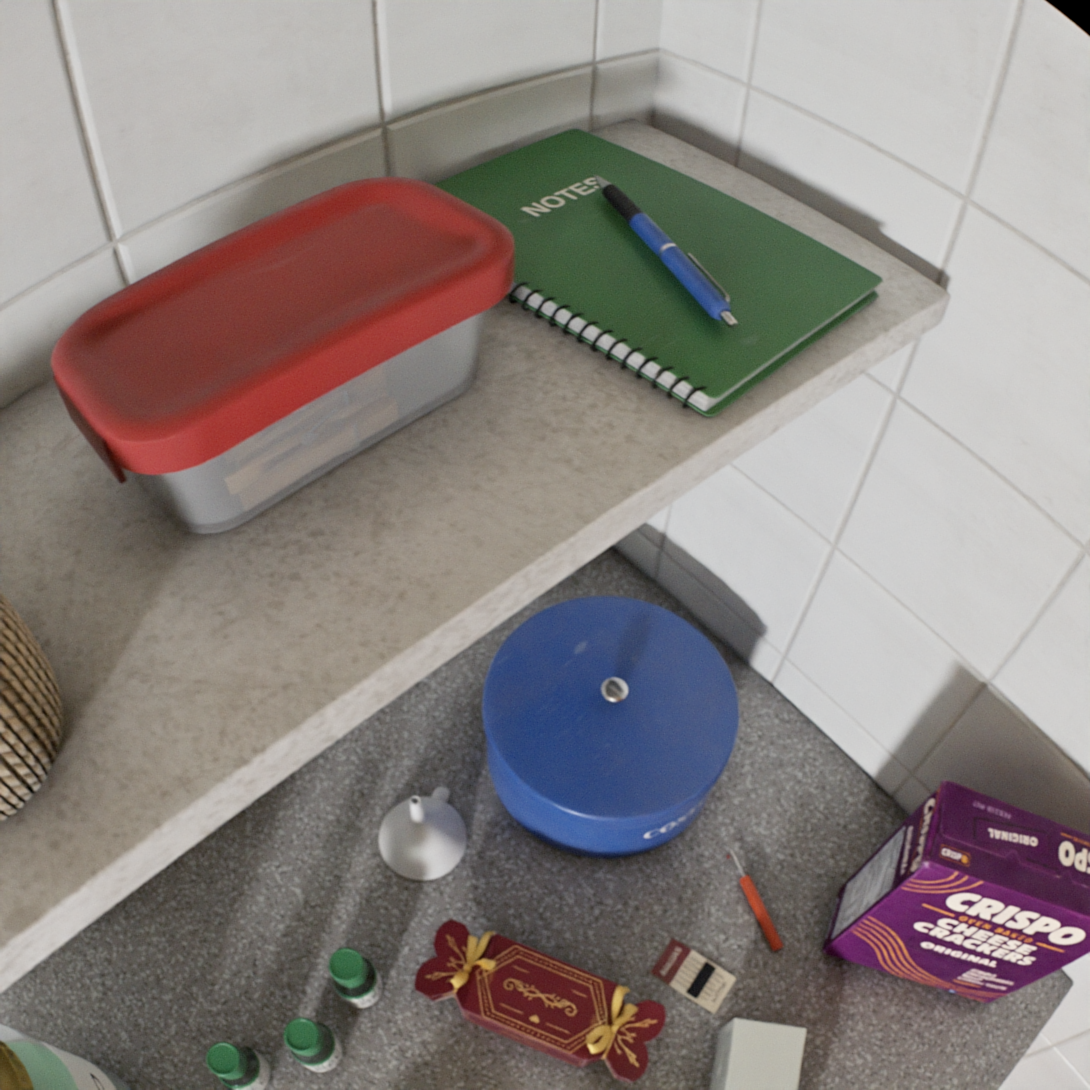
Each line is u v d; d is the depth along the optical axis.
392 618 0.311
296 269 0.310
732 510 0.724
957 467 0.515
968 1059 0.655
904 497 0.567
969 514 0.529
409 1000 0.688
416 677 0.320
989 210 0.381
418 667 0.316
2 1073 0.462
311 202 0.329
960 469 0.514
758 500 0.691
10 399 0.374
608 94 0.477
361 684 0.299
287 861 0.742
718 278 0.391
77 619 0.312
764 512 0.694
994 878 0.511
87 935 0.706
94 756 0.286
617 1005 0.648
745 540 0.734
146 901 0.722
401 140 0.417
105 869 0.267
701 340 0.367
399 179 0.337
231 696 0.297
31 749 0.260
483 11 0.376
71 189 0.316
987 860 0.517
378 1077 0.659
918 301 0.410
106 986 0.686
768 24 0.396
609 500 0.337
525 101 0.446
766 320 0.376
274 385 0.275
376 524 0.331
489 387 0.367
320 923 0.717
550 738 0.697
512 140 0.464
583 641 0.739
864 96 0.389
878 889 0.605
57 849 0.270
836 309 0.383
